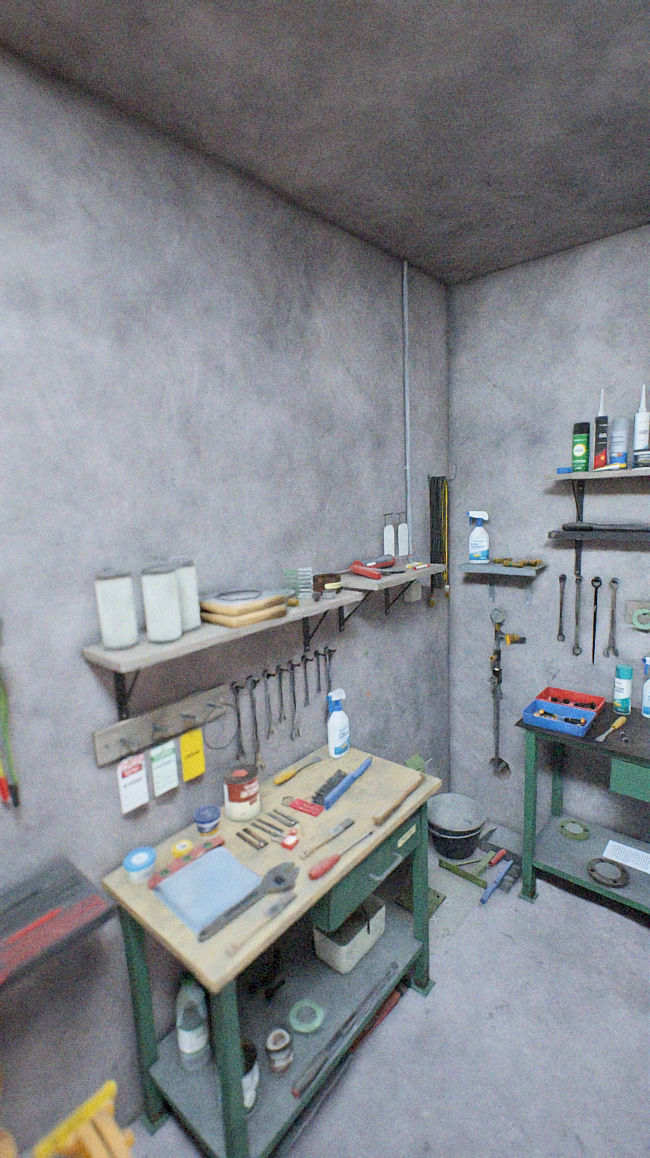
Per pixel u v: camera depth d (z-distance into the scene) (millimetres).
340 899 1440
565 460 2287
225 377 1565
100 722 1352
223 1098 1201
